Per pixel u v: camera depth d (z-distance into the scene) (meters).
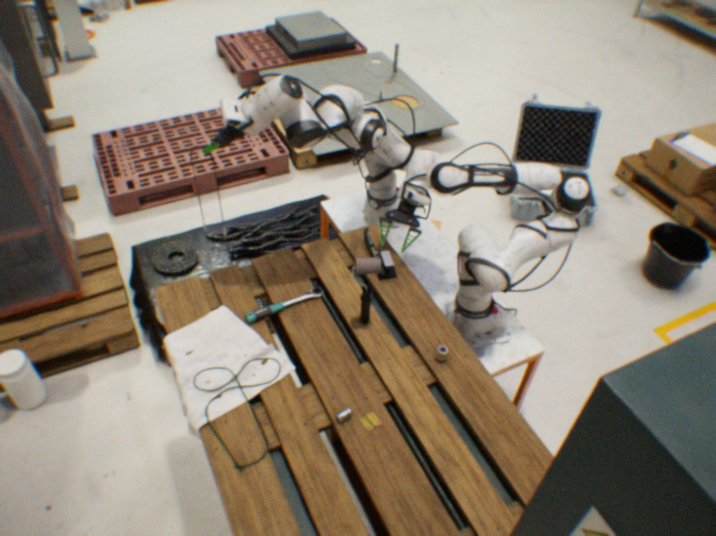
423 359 1.674
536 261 3.409
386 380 1.607
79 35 5.102
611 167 4.149
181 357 1.634
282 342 1.848
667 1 6.099
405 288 1.864
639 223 3.693
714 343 0.478
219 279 1.873
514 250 1.715
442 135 4.400
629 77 5.226
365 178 2.289
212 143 1.537
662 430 0.417
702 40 5.930
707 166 3.548
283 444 1.459
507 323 2.013
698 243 3.213
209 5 6.238
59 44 5.454
